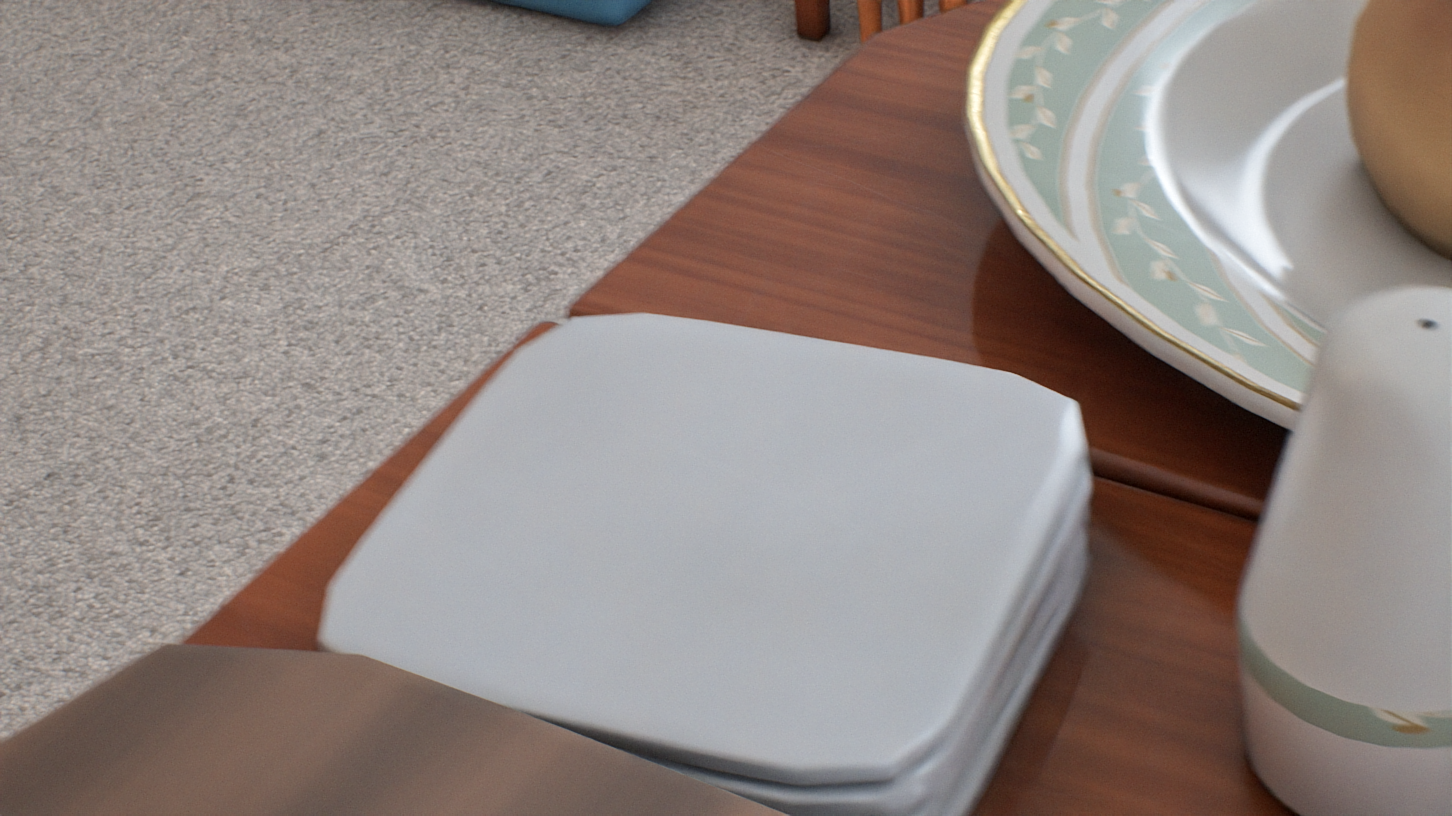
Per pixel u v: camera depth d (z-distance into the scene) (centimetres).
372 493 47.4
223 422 180.4
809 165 55.3
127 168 208.4
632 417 44.3
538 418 44.5
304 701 38.6
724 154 203.5
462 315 188.6
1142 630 43.1
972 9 60.2
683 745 38.1
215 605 165.1
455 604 40.8
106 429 180.8
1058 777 40.5
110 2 231.3
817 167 55.2
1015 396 44.0
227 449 178.0
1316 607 37.1
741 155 55.9
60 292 194.9
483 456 43.8
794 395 44.5
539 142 207.0
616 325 46.5
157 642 162.7
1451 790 37.9
